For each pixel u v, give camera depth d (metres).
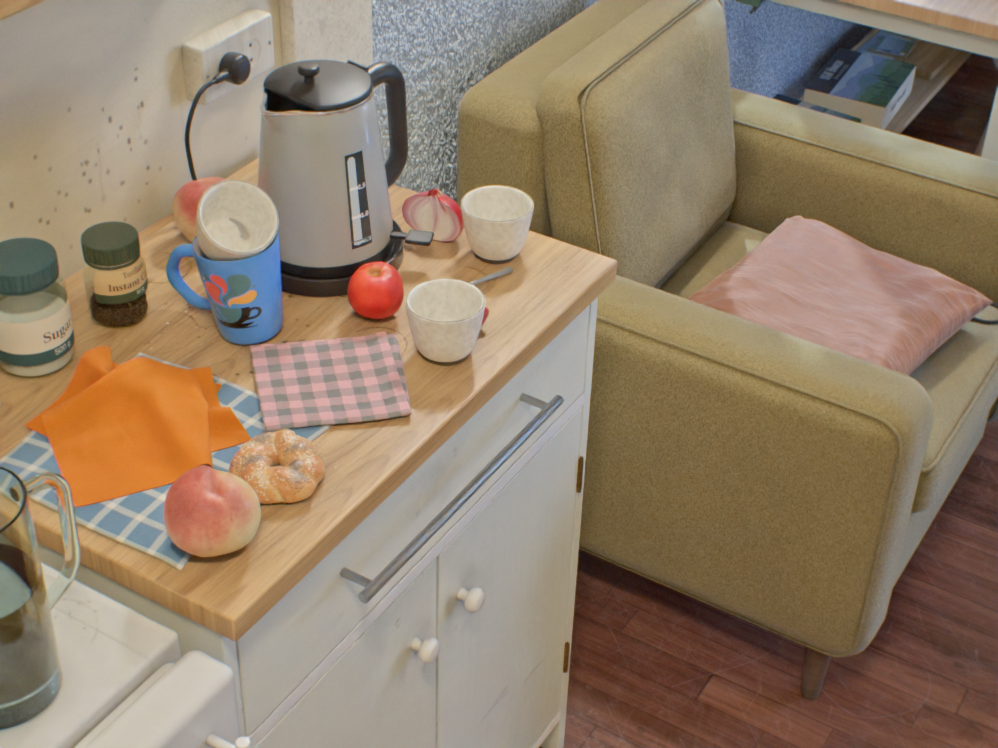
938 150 2.630
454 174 2.505
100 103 1.746
